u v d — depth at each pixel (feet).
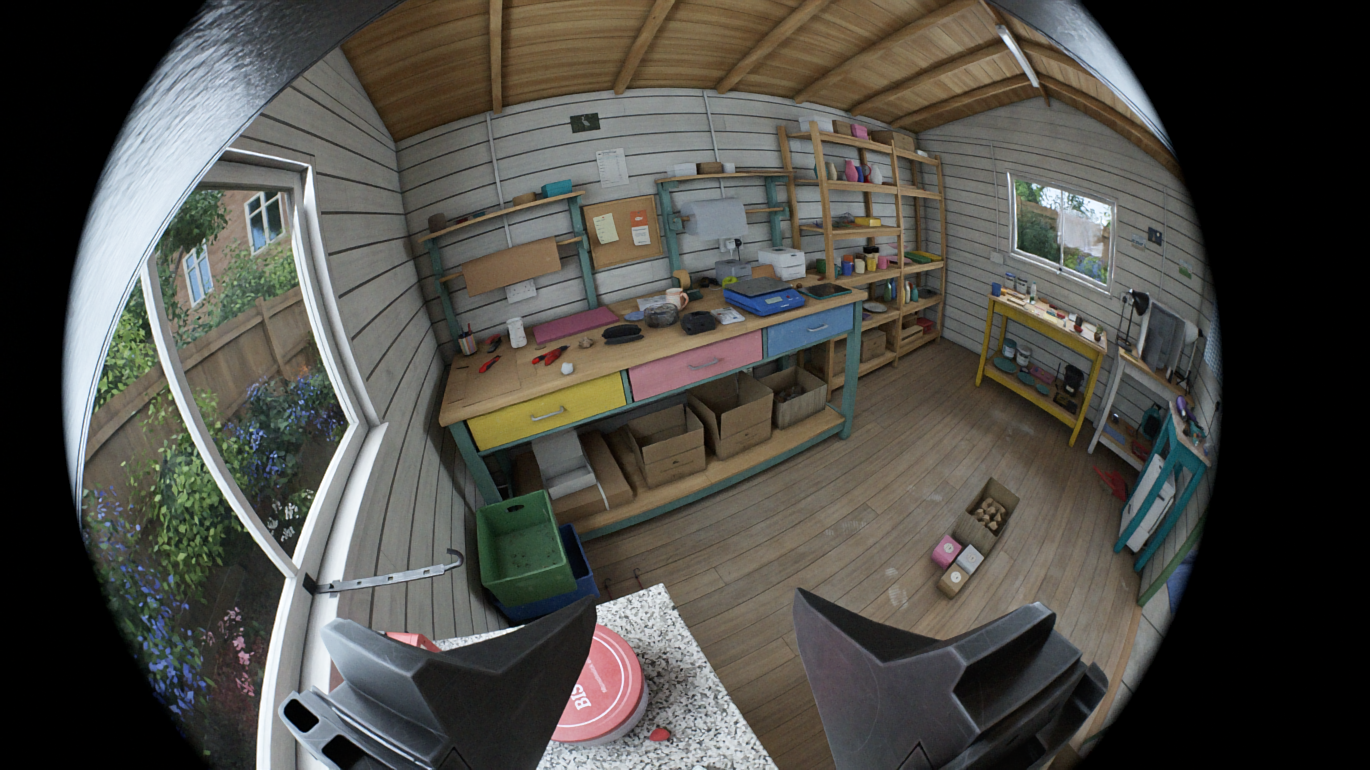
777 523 5.585
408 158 4.455
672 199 6.373
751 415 6.218
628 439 7.155
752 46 4.062
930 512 4.730
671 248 6.536
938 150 7.084
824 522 5.343
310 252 1.998
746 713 2.951
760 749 0.936
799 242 7.455
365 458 2.351
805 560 4.818
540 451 5.970
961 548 3.856
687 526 5.924
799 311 5.181
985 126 4.938
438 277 5.177
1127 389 2.749
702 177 5.652
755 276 6.514
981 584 3.133
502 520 4.654
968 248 7.684
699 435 5.910
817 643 0.248
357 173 2.767
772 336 5.280
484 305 6.013
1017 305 5.331
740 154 6.386
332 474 1.918
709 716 1.157
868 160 7.377
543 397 4.459
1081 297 4.009
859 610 3.775
